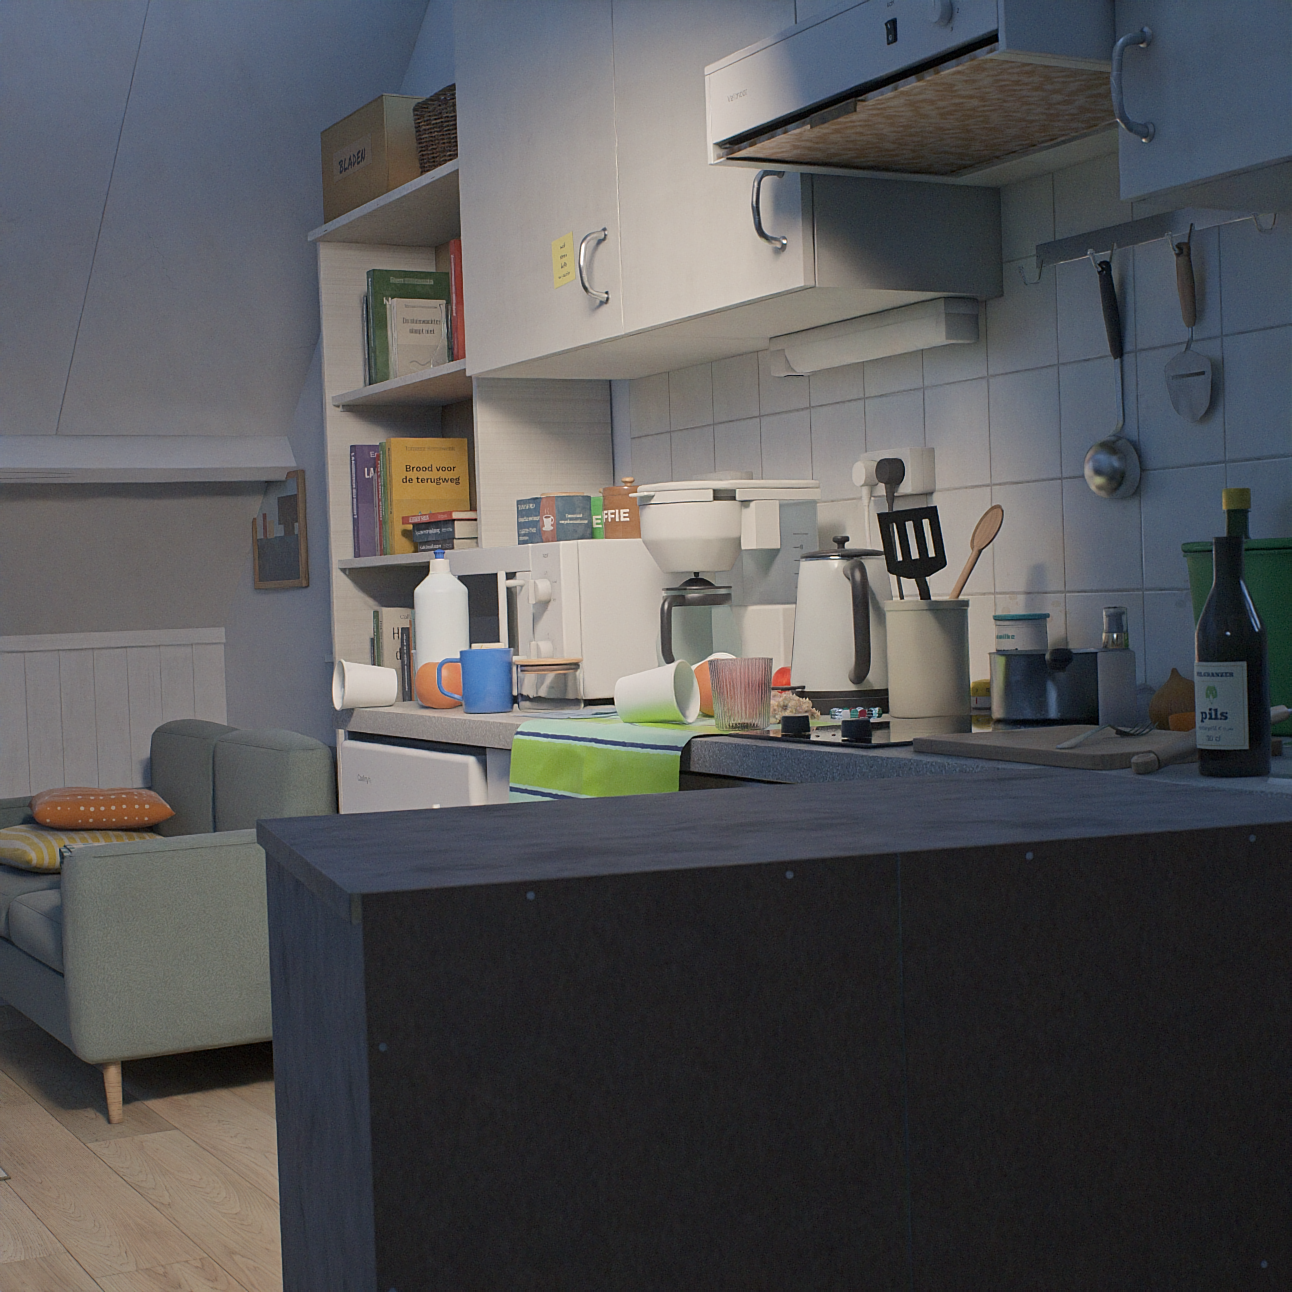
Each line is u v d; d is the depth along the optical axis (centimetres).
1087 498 271.3
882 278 275.0
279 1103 156.8
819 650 281.6
